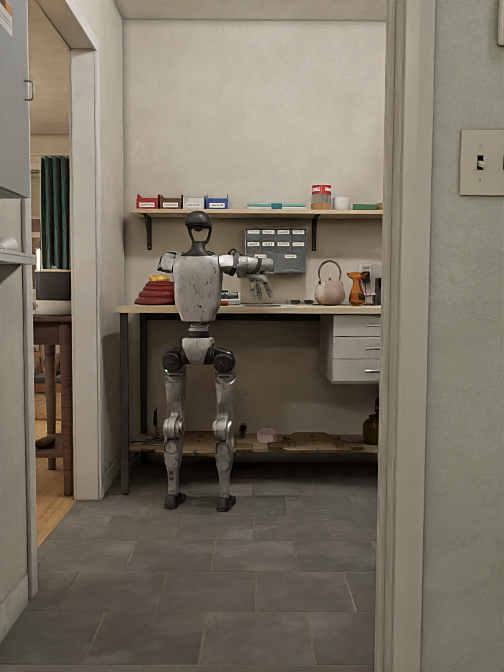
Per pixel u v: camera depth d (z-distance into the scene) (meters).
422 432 1.258
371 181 3.905
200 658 1.864
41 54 4.405
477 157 1.237
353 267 3.939
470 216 1.245
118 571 2.439
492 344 1.261
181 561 2.530
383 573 1.336
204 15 3.769
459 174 1.239
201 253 3.033
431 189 1.241
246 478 3.659
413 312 1.243
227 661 1.847
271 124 3.879
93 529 2.864
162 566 2.483
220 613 2.123
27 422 2.168
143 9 3.693
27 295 2.144
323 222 3.920
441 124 1.233
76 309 3.190
